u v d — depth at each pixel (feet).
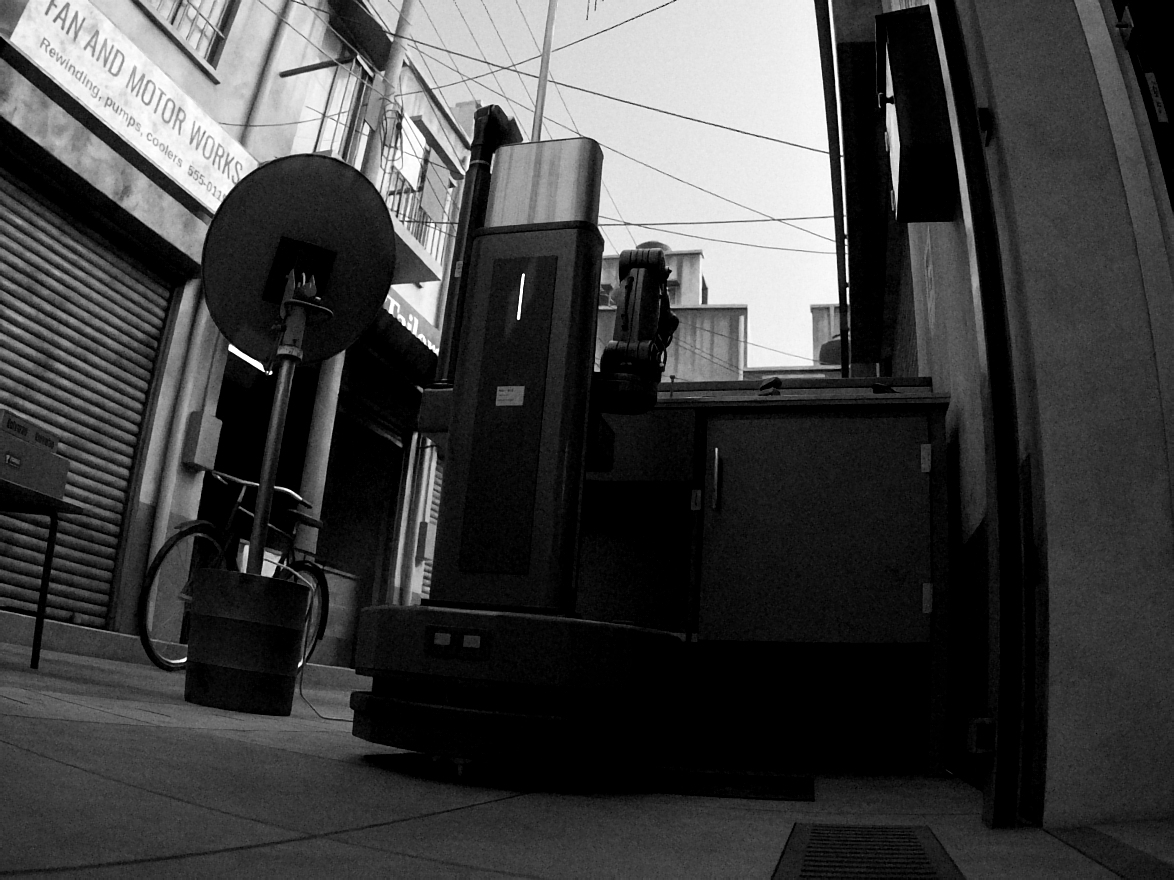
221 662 6.584
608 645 4.018
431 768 4.350
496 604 4.295
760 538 5.879
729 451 6.129
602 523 7.642
